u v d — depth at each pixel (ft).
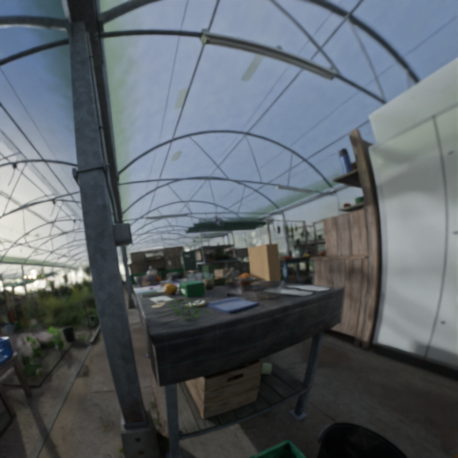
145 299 3.350
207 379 1.907
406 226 1.340
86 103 1.464
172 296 3.203
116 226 1.777
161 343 1.385
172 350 1.394
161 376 1.442
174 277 7.912
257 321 1.382
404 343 1.529
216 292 2.850
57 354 6.855
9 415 2.912
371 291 2.287
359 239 2.410
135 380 1.977
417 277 1.289
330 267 3.469
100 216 1.712
